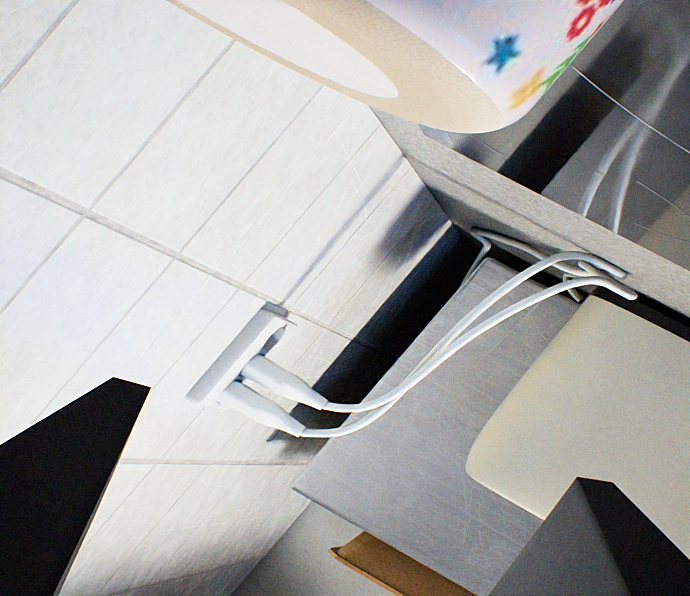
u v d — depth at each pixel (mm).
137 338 925
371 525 1409
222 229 912
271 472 1579
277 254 1043
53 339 813
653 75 516
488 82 193
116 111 681
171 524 1364
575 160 749
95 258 781
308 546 1930
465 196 1183
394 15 180
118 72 657
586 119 642
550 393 1197
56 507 59
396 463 1413
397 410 1419
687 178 650
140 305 887
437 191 1253
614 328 1193
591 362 1192
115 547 1252
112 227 771
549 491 1182
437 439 1411
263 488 1605
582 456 1180
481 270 1425
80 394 911
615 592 64
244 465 1443
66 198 702
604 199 816
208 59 724
